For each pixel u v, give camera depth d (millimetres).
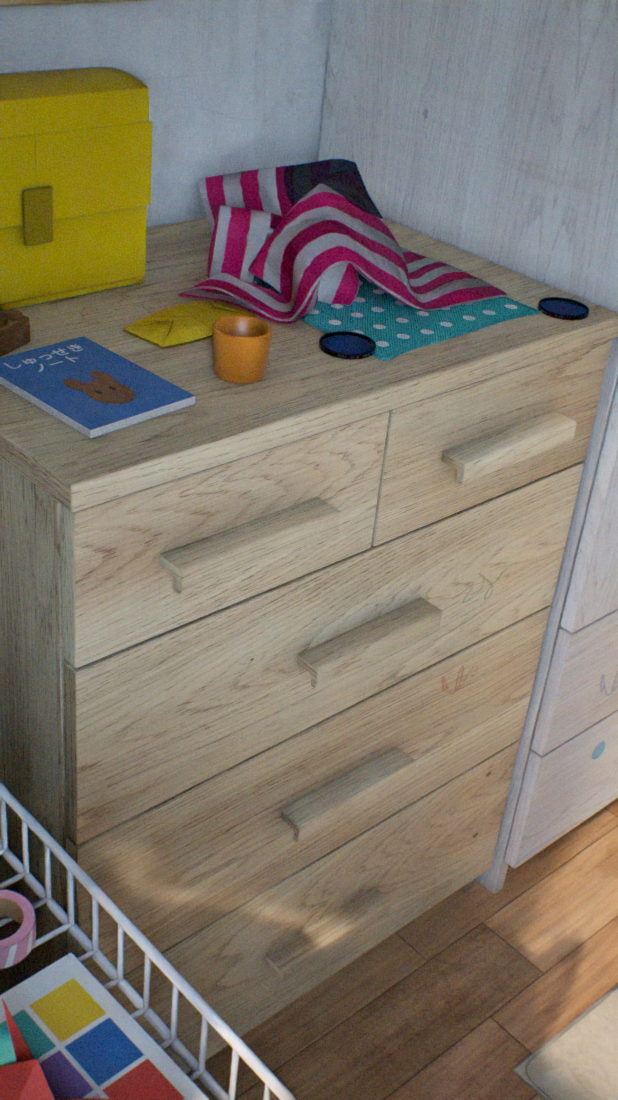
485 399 1181
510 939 1646
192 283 1238
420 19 1364
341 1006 1533
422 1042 1500
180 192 1449
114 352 1081
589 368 1280
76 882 1095
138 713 1047
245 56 1424
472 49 1324
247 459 997
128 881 1143
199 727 1111
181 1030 1325
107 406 975
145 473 924
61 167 1101
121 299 1186
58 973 697
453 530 1245
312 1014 1519
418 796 1448
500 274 1344
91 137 1107
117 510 927
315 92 1517
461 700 1414
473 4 1307
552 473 1332
